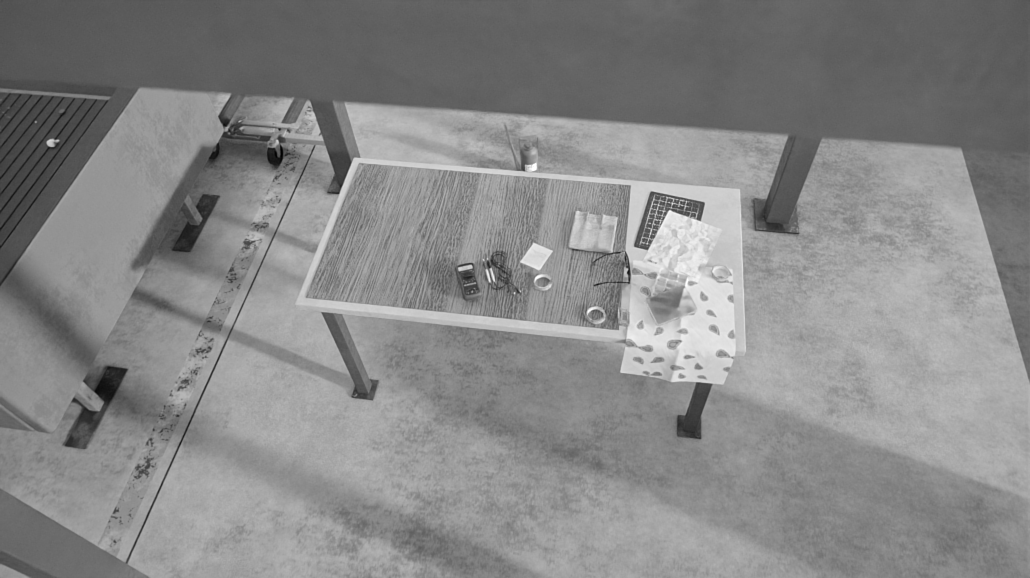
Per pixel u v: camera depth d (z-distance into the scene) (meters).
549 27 0.274
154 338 3.478
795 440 3.082
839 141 4.138
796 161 3.421
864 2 0.248
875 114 0.284
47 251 2.628
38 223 2.582
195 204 3.989
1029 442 3.046
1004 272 3.567
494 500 2.966
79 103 3.656
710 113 0.295
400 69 0.300
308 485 3.026
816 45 0.264
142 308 3.585
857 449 3.051
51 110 3.630
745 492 2.956
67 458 3.126
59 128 3.548
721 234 2.777
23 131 3.543
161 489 3.033
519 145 3.845
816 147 3.337
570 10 0.267
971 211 3.804
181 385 3.322
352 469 3.062
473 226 2.832
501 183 2.964
